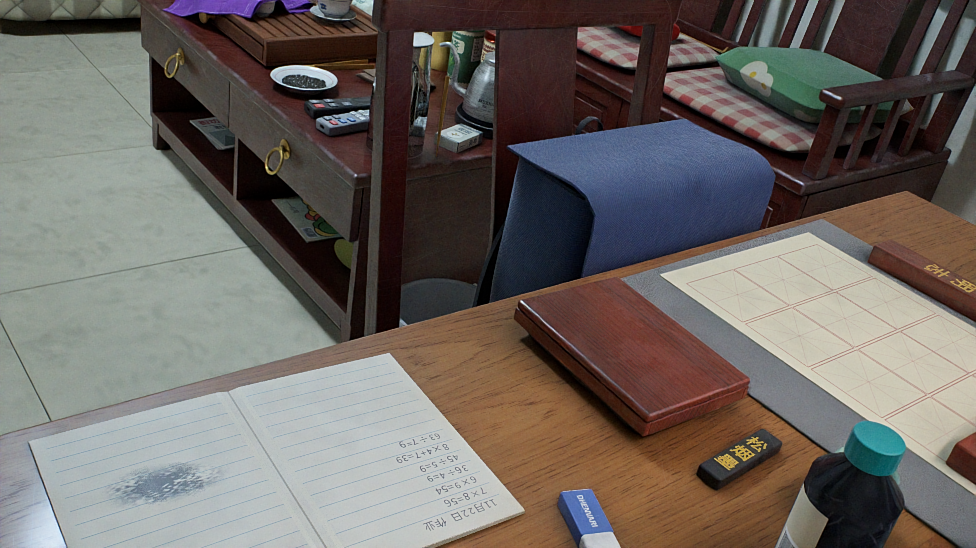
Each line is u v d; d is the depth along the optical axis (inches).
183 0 91.95
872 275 39.24
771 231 41.70
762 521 25.79
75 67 120.74
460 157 73.26
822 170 82.93
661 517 25.30
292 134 74.15
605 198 37.03
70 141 103.14
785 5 110.16
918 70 99.28
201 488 23.33
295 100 77.68
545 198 38.77
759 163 42.63
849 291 37.70
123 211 92.37
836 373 32.42
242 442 24.90
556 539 24.01
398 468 25.07
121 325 77.05
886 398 31.60
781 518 26.01
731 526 25.43
